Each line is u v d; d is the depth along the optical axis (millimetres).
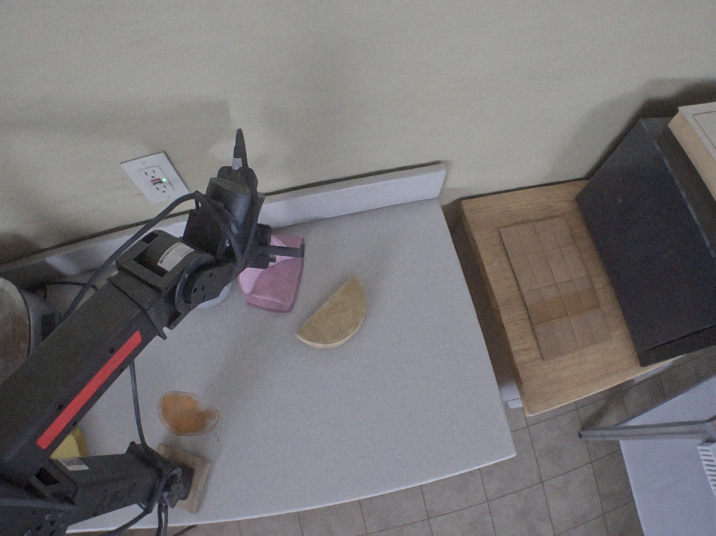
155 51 374
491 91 559
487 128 644
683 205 533
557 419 1473
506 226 825
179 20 349
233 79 444
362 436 620
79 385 256
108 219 626
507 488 1380
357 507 1360
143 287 319
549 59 510
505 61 505
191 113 474
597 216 769
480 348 673
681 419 1238
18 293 507
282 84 471
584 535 1296
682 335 578
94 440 601
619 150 656
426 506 1361
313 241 742
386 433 622
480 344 675
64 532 271
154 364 655
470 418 631
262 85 465
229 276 423
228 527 1318
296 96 496
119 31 335
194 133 509
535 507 1349
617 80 569
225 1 346
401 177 688
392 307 698
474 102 577
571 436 1446
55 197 531
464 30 445
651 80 576
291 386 648
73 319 281
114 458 403
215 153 557
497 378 882
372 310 696
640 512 1124
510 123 641
